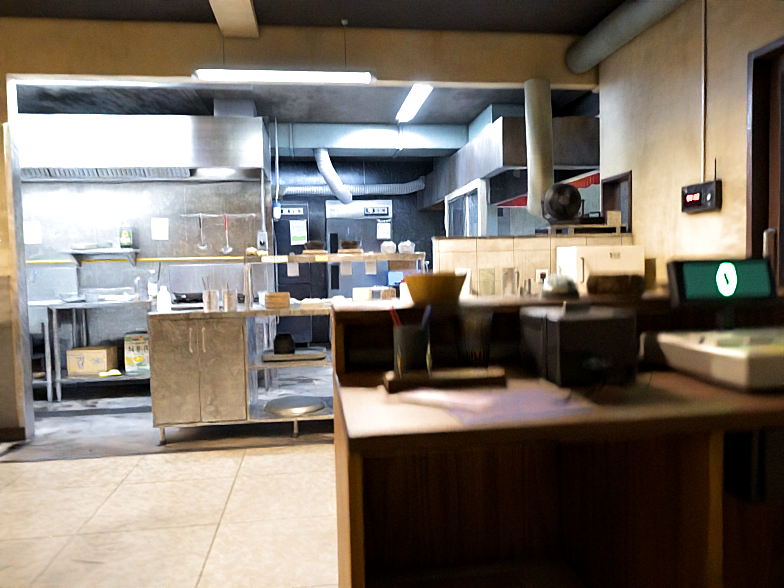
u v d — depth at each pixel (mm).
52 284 5764
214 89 5066
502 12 4015
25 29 3940
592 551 1230
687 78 3432
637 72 3951
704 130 3288
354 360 1280
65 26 3972
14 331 4020
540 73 4419
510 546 1384
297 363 4001
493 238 3935
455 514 1362
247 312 3870
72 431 4258
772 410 838
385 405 905
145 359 5486
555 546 1399
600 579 1198
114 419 4573
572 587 1263
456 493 1360
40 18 3949
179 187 5924
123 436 4102
